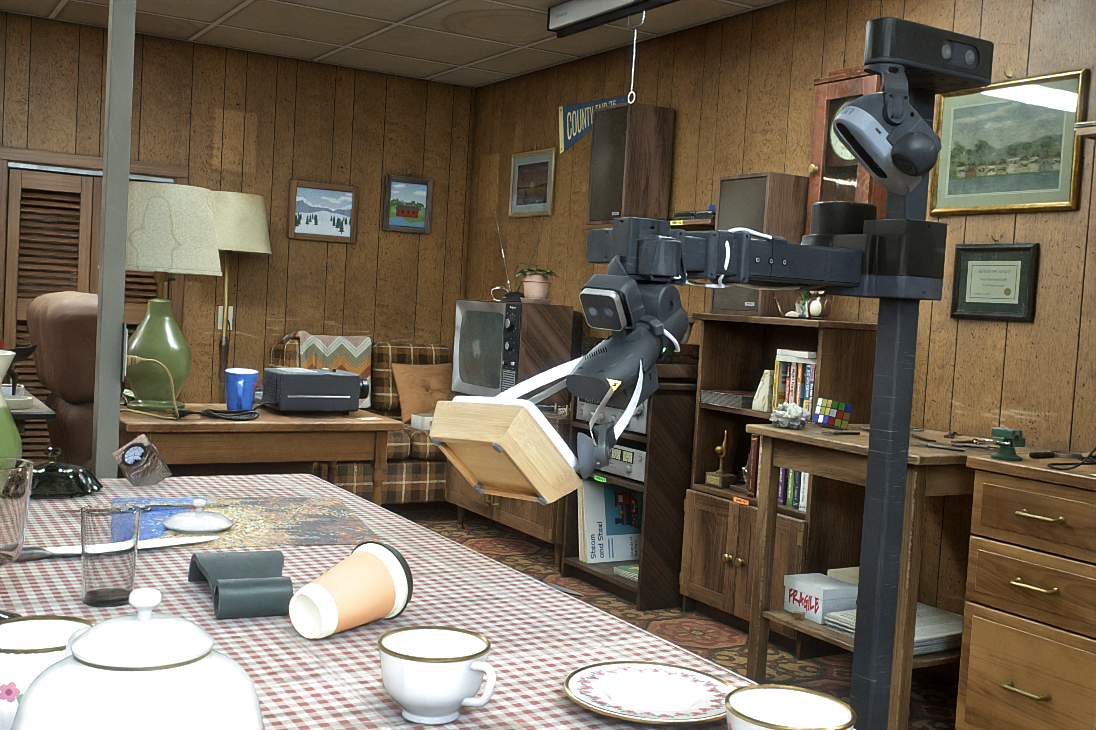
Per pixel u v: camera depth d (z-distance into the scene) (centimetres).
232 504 173.5
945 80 137.4
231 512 167.4
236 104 563.3
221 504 171.3
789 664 357.9
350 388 323.8
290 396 315.1
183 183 552.4
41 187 523.2
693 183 462.3
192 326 560.6
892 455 145.0
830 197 391.4
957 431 349.0
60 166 525.5
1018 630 267.8
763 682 337.5
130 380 309.1
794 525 362.9
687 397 413.6
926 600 357.6
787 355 373.7
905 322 144.4
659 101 483.2
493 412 98.9
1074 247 316.9
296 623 110.2
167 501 172.9
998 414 336.7
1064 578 258.0
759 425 335.2
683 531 411.2
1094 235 311.9
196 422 289.0
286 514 168.3
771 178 384.2
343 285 597.8
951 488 295.0
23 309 523.2
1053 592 258.5
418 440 536.1
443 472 544.5
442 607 123.4
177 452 290.8
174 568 133.4
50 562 132.8
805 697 83.3
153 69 542.6
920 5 365.1
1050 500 261.4
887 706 148.0
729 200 401.5
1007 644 270.2
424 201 615.6
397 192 607.4
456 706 89.1
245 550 144.5
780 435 323.9
